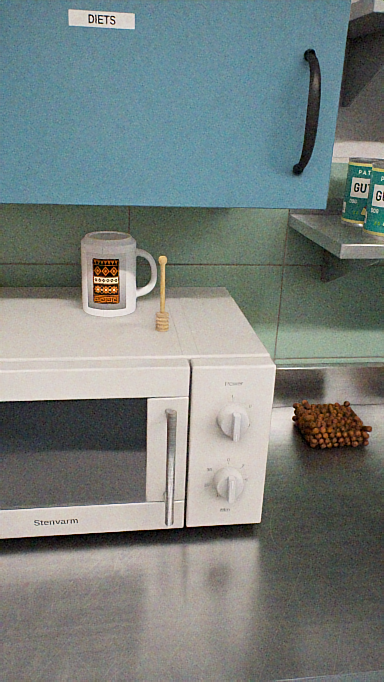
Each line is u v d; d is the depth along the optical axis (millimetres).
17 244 1038
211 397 752
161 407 747
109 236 890
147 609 705
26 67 626
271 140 688
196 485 799
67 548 797
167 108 660
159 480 788
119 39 628
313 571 774
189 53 642
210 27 636
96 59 632
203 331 848
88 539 815
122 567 768
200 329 855
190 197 700
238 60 652
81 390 723
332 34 655
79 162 668
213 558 790
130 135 665
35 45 619
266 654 652
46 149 659
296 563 787
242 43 646
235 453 788
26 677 615
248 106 671
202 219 1066
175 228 1066
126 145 669
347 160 1061
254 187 706
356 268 972
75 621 684
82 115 651
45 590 726
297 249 1112
